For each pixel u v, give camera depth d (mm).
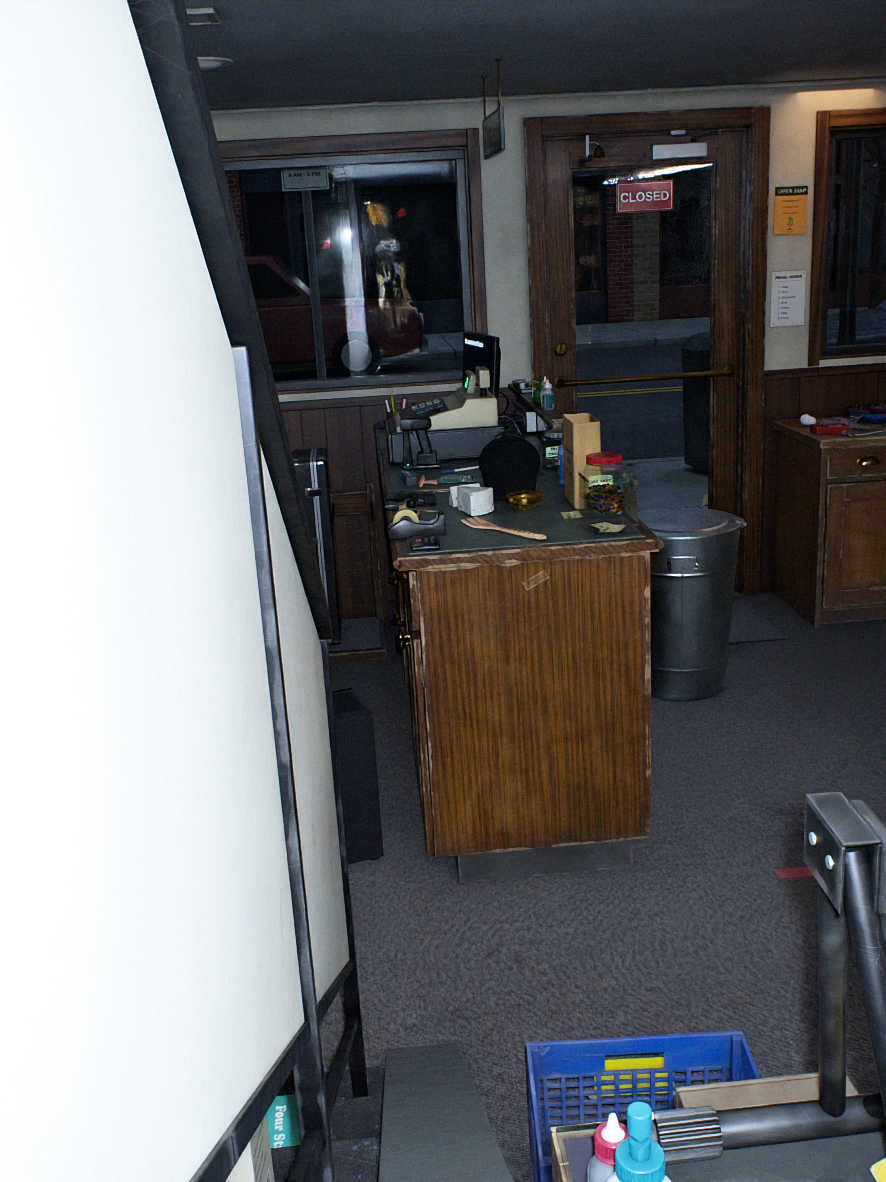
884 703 4140
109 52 459
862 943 777
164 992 428
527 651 2963
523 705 3005
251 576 848
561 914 2982
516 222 4852
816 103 4816
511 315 4959
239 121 4652
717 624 4178
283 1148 1552
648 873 3147
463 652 2949
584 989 2684
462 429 4006
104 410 401
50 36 365
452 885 3142
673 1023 2555
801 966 2723
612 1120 885
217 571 663
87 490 368
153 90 563
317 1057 1027
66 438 347
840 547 4813
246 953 663
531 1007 2633
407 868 3239
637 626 2968
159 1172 397
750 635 4866
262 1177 1375
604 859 3166
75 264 375
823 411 5195
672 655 4195
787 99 4802
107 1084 337
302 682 1317
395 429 4084
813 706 4148
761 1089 1073
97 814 349
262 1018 714
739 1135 971
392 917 3010
